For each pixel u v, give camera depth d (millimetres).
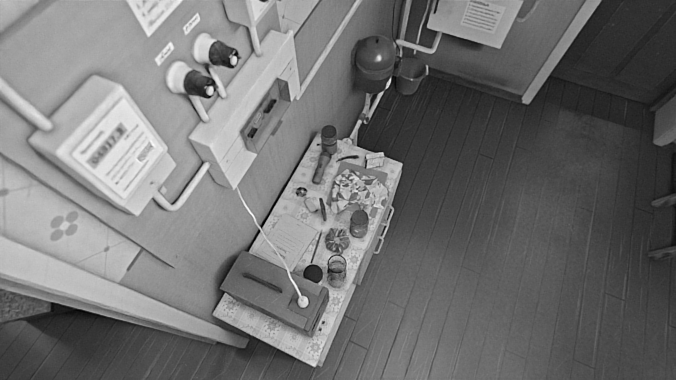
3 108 471
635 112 2734
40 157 540
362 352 2009
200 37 749
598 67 2675
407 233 2320
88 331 2075
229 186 1014
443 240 2296
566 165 2533
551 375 1948
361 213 1405
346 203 1557
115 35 580
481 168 2530
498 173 2510
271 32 999
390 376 1955
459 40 2585
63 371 1983
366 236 1511
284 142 1471
